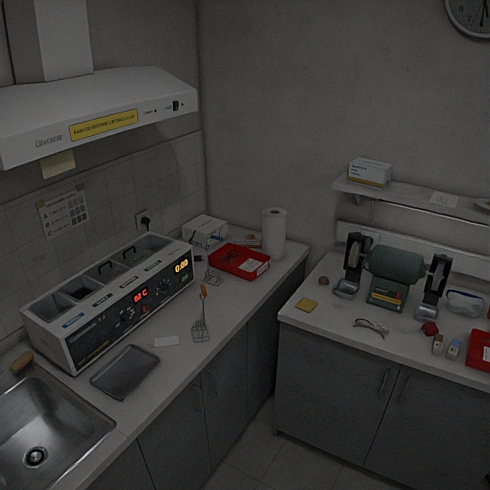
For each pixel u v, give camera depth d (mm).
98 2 1229
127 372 1218
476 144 1312
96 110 945
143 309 1397
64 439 1165
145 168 1696
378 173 1435
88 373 1214
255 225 2079
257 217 2047
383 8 1266
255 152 1872
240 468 1800
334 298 1553
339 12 1358
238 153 1928
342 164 1659
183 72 1731
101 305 1230
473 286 1559
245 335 1576
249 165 1926
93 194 1485
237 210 2099
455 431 1287
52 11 919
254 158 1891
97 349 1246
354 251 1489
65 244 1429
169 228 1962
